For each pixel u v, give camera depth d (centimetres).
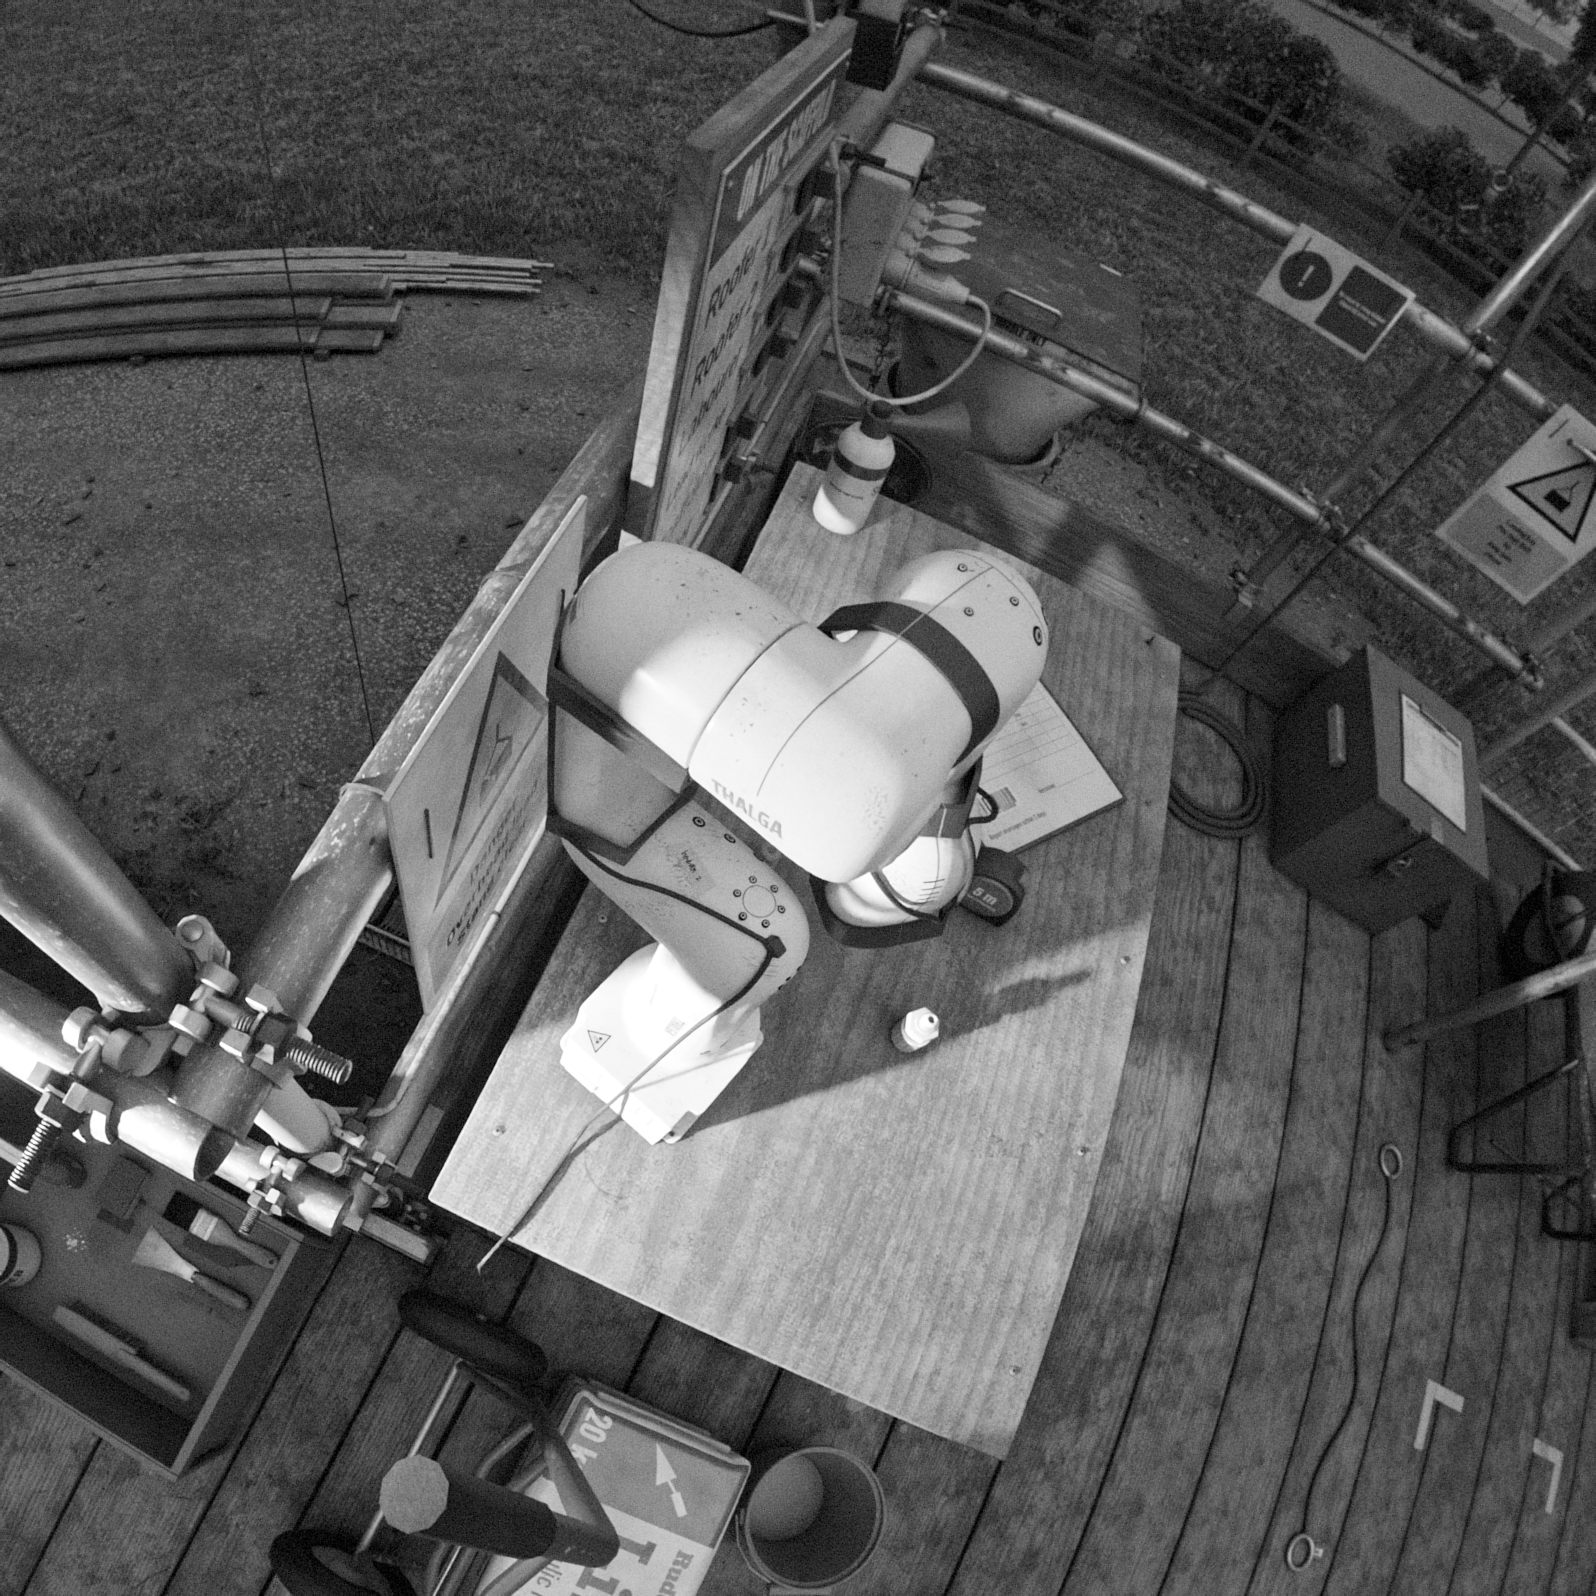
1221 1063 156.5
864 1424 139.3
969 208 93.6
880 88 62.7
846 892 47.9
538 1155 73.9
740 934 49.7
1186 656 188.2
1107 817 83.2
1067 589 92.9
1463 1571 119.8
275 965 45.5
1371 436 117.7
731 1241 71.6
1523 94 1931.9
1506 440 632.6
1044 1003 77.2
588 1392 121.6
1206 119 878.8
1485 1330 135.8
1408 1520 125.1
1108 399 144.5
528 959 141.1
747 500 170.6
